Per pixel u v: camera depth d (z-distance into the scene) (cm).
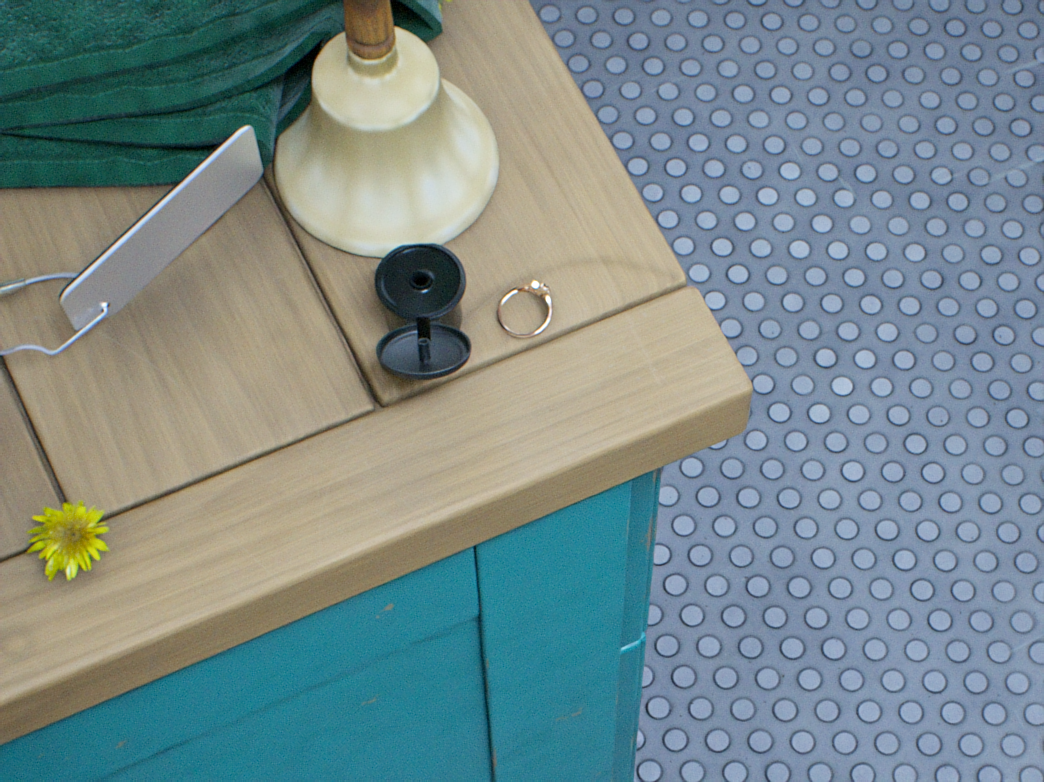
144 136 80.1
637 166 187.3
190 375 78.3
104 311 78.1
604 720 105.4
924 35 194.0
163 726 82.6
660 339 79.9
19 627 74.4
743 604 172.7
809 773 167.7
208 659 79.3
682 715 169.0
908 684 170.9
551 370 79.2
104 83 79.6
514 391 78.8
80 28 79.7
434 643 88.7
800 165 188.2
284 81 82.2
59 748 80.0
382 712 92.6
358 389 78.5
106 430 77.4
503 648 91.5
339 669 85.5
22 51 79.3
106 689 76.2
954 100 191.6
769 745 168.4
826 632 172.2
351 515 76.6
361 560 76.7
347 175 78.6
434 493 77.1
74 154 80.6
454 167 79.9
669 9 193.6
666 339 79.9
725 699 169.6
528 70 84.0
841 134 189.6
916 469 177.9
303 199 80.2
